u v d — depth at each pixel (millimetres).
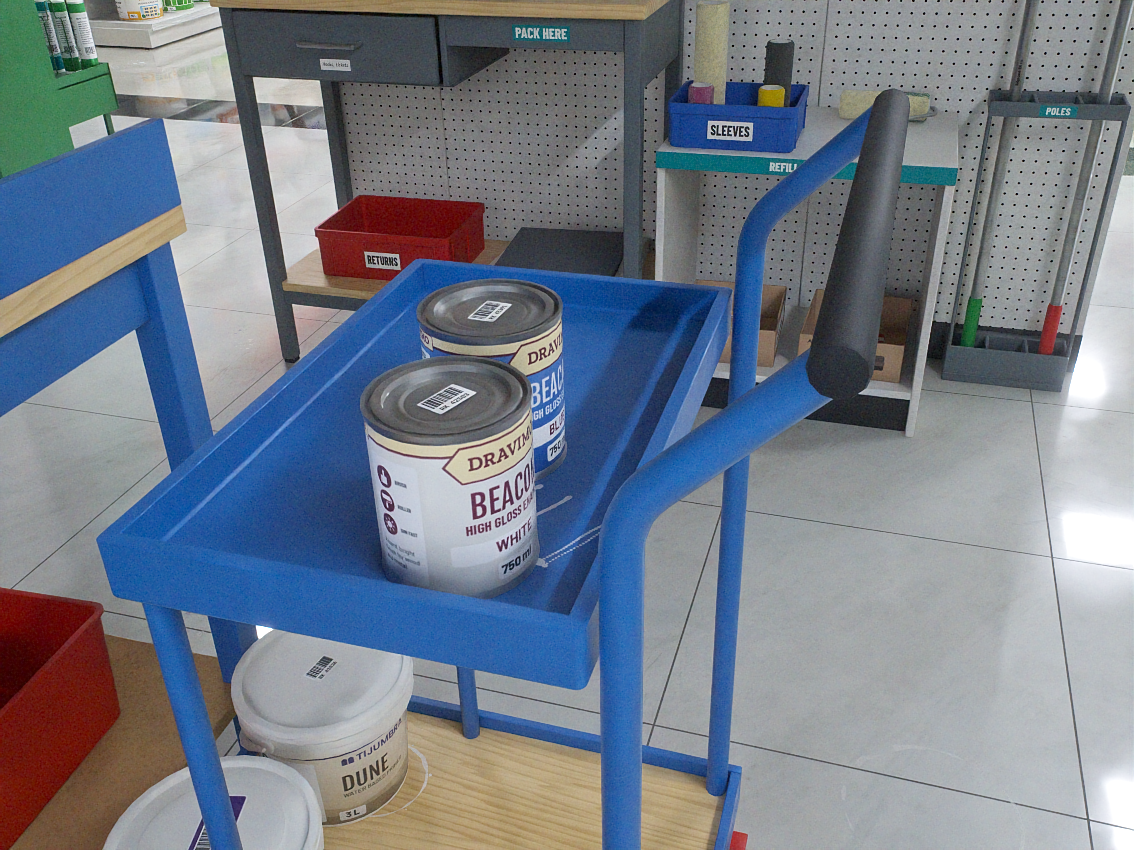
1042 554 1963
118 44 6343
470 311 744
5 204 911
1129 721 1613
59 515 2159
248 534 717
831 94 2412
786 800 1500
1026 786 1513
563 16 2069
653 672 1724
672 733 1611
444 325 717
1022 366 2474
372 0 2170
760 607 1854
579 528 712
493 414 620
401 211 2785
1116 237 3306
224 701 1388
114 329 1094
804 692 1677
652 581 1924
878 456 2265
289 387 842
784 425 491
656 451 737
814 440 2327
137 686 1417
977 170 2399
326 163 4237
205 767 772
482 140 2720
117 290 1091
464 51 2281
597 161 2655
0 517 2160
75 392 2615
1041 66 2262
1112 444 2281
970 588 1885
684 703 1664
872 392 2303
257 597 645
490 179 2766
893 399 2318
